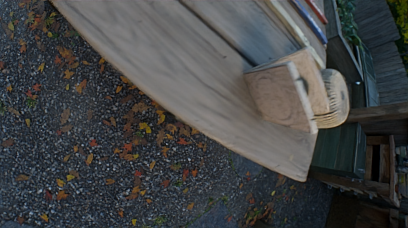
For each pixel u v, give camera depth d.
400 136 0.749
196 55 0.146
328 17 1.914
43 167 0.416
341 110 0.124
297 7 0.286
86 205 0.445
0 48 0.449
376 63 2.873
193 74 0.138
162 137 0.783
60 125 0.542
